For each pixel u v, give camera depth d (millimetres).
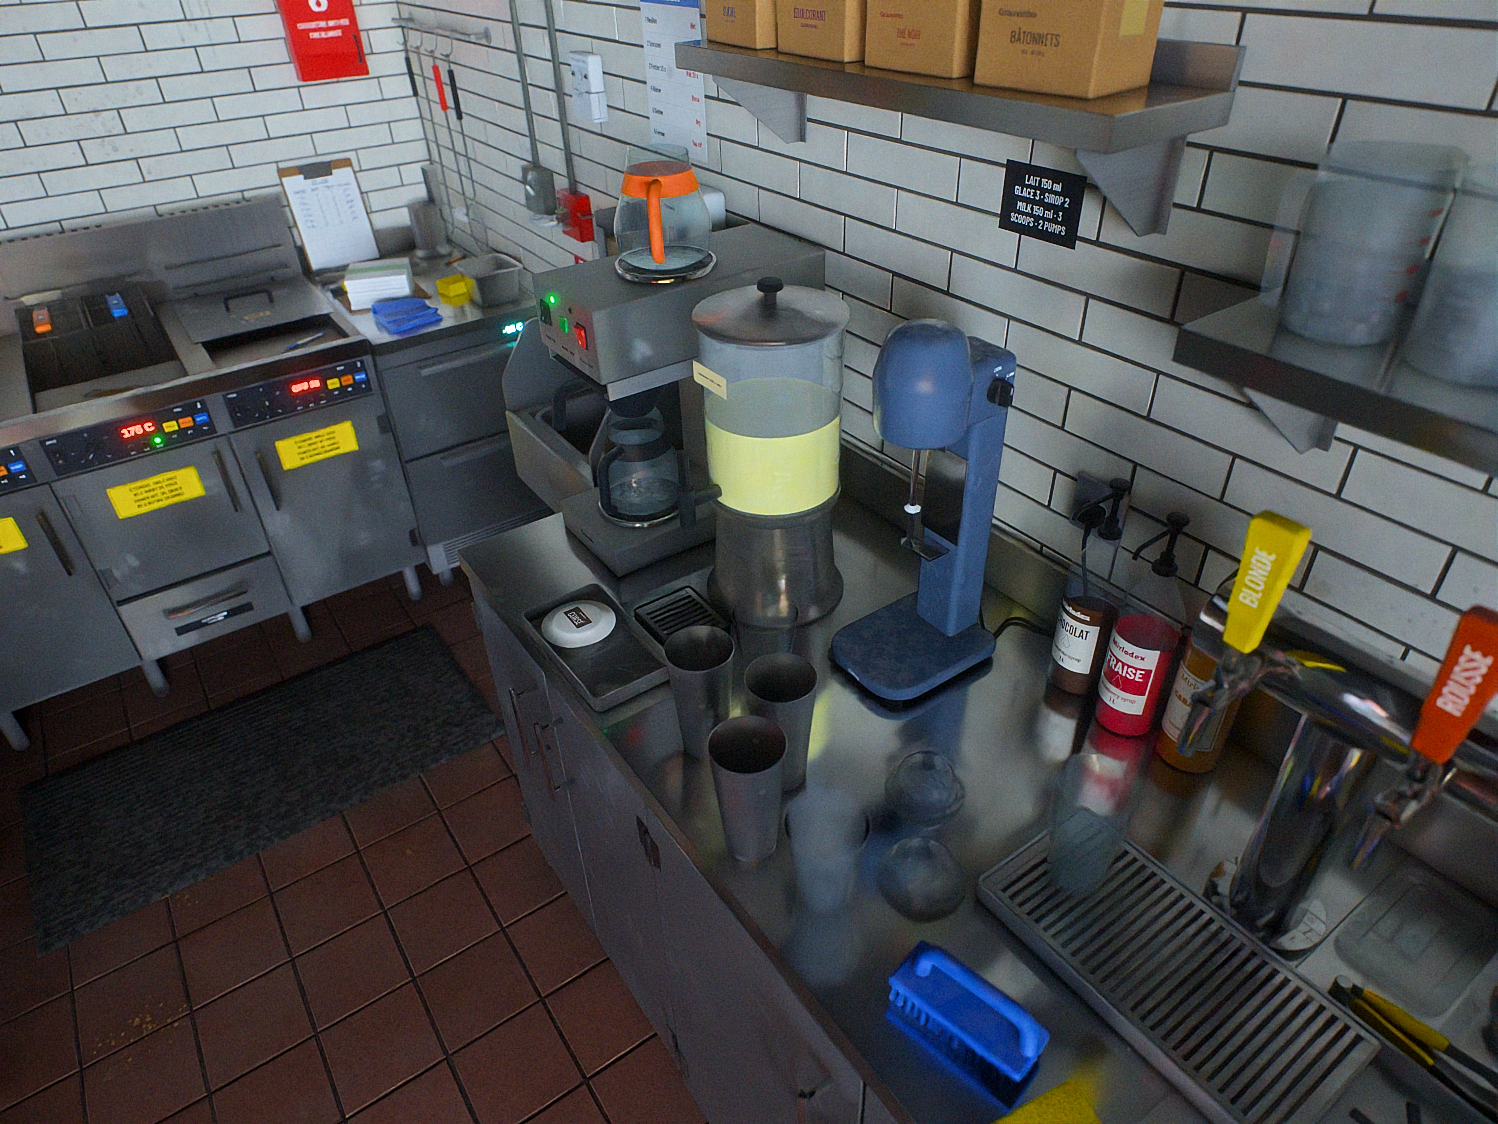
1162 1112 880
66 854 2264
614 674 1394
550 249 2609
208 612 2626
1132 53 966
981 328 1394
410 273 2867
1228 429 1126
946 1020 920
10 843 2304
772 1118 1281
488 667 2779
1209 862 1101
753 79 1307
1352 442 1016
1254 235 1021
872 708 1325
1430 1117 864
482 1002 1933
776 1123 1274
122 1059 1860
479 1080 1805
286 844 2275
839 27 1192
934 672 1338
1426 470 965
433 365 2647
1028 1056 887
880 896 1078
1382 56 868
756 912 1066
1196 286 1096
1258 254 1024
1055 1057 924
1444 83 837
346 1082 1810
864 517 1728
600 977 1970
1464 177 849
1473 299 862
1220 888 1059
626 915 1601
